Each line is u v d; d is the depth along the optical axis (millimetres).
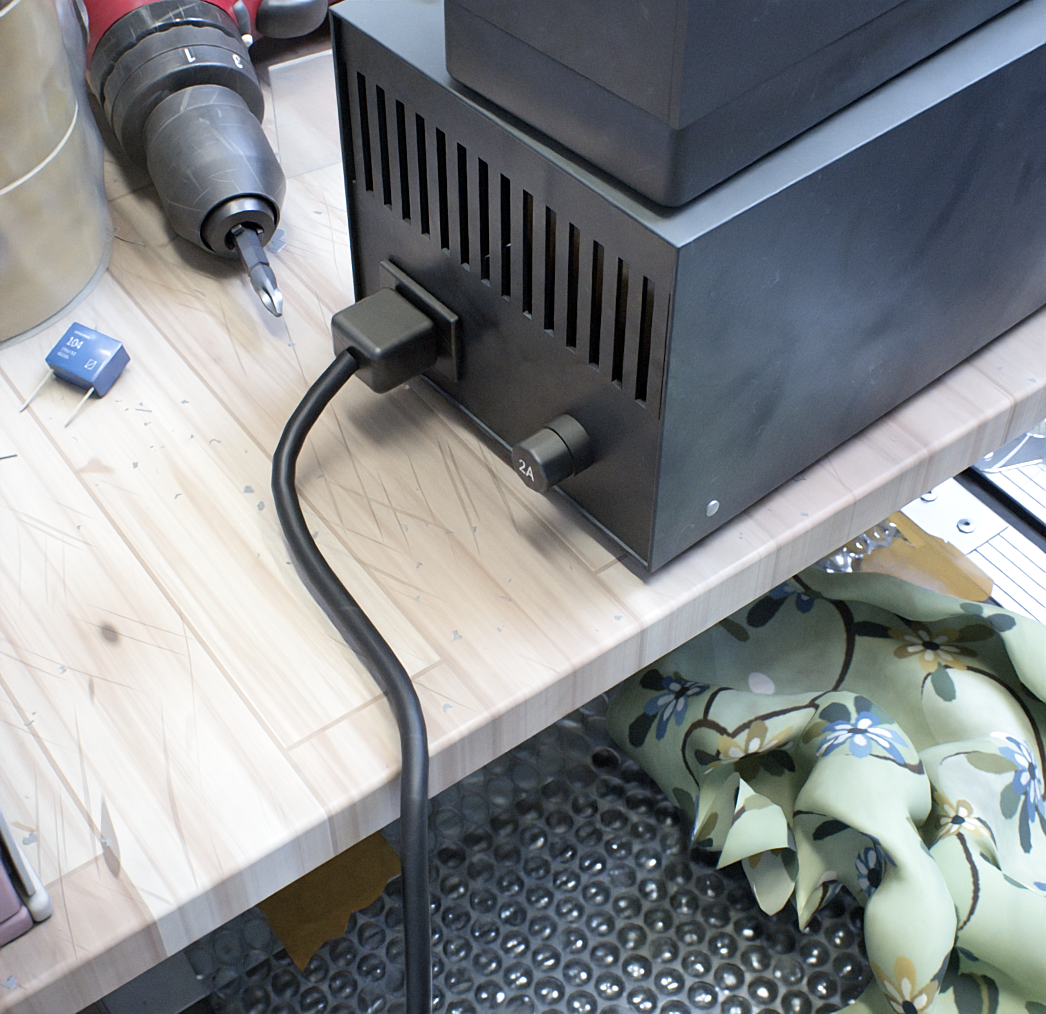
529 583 413
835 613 609
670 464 381
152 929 352
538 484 400
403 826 366
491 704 387
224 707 386
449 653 398
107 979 353
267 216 481
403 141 438
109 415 454
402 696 379
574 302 431
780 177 348
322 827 369
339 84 411
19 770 374
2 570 415
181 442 446
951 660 582
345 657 397
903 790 497
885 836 483
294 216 514
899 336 423
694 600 412
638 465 389
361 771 374
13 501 431
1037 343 474
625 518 406
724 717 532
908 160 374
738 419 390
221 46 498
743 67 324
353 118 417
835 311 392
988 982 516
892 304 410
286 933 527
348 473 438
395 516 428
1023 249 444
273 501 431
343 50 404
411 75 384
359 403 457
